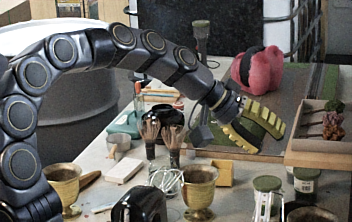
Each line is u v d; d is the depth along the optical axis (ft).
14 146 2.264
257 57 6.484
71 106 8.629
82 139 8.837
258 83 6.492
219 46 11.385
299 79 6.991
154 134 5.377
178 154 5.245
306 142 4.230
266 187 4.356
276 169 5.145
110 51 2.719
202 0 11.253
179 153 5.259
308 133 4.511
